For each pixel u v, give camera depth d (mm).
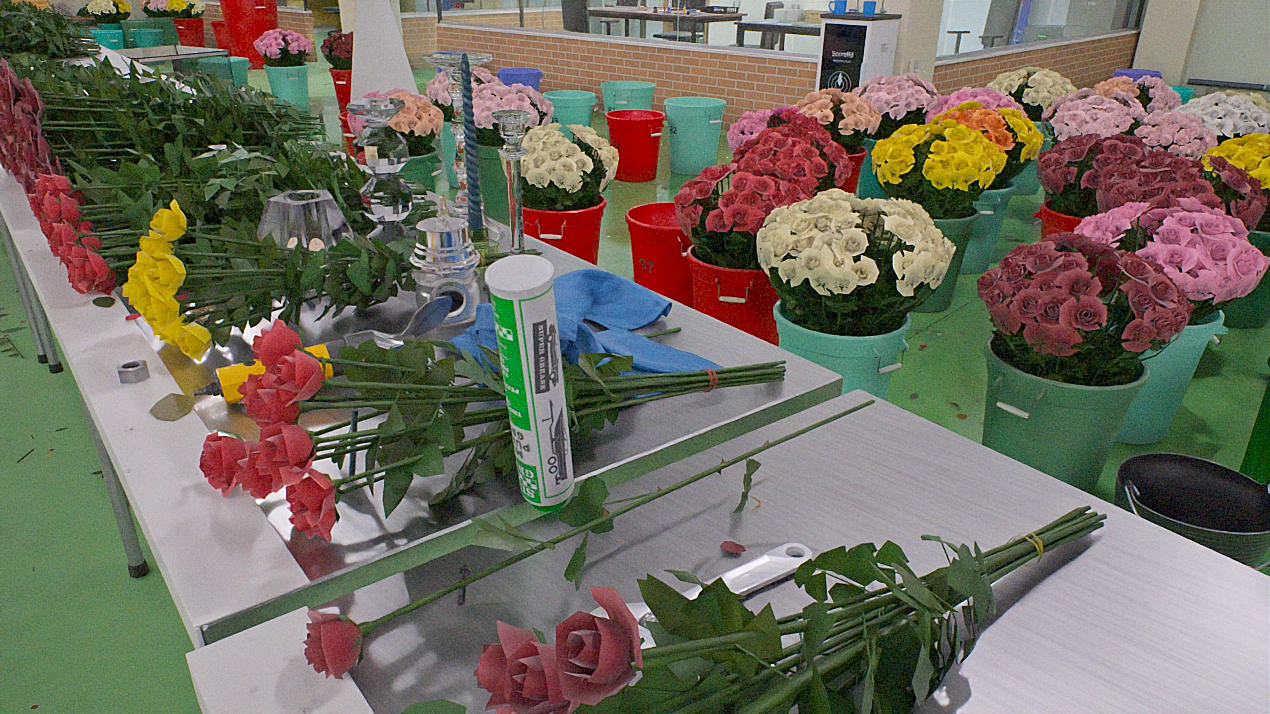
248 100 2015
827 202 2283
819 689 466
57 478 2373
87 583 1981
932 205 3331
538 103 4527
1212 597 682
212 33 13046
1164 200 2741
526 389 688
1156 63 9531
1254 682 602
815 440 898
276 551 719
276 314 1195
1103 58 9061
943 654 573
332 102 8381
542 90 8575
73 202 1277
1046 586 692
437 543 749
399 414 718
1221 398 2884
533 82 7468
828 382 1025
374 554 720
